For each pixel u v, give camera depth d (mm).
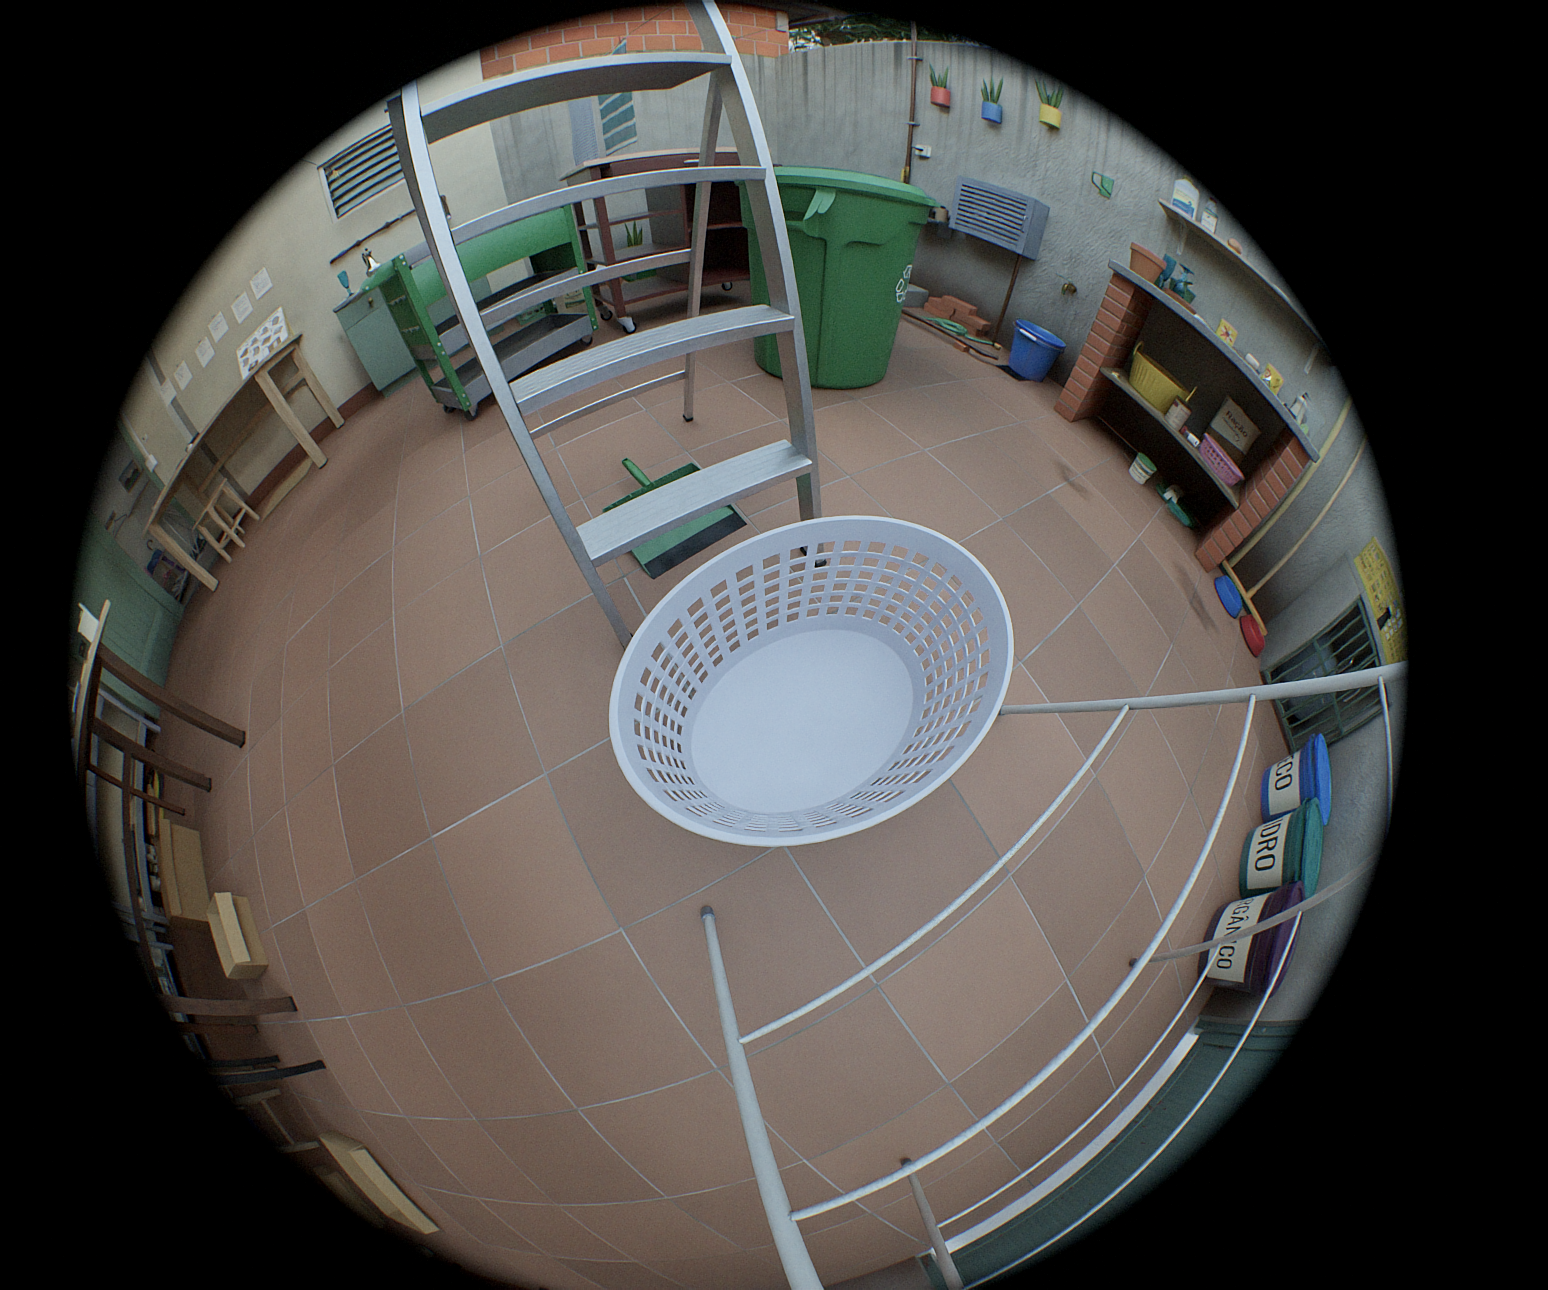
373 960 478
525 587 823
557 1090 408
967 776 634
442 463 1079
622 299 1221
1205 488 842
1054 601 775
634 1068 443
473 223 177
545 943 538
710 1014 492
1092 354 836
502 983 499
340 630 815
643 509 583
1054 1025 407
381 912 530
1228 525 651
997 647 472
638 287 1333
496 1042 442
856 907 559
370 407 1549
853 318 857
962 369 1248
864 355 986
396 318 750
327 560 951
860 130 778
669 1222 238
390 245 803
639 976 520
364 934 501
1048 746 643
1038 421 1110
